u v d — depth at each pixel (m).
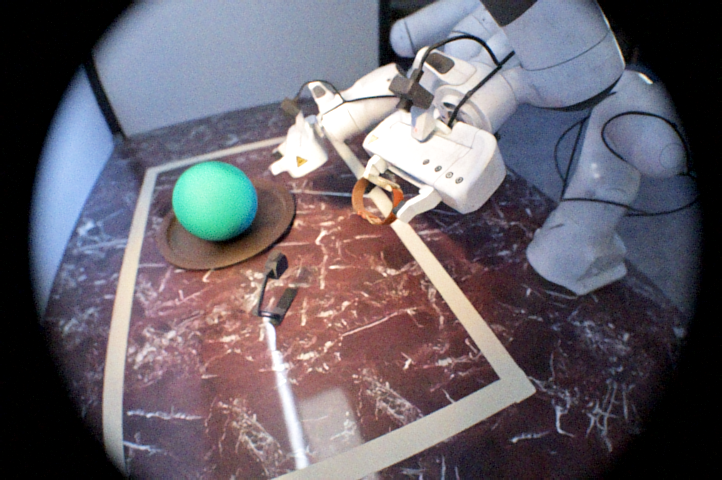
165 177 0.904
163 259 0.648
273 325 0.527
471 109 0.319
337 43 1.273
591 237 0.494
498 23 0.256
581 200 0.467
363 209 0.373
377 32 1.301
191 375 0.460
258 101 1.316
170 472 0.355
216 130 1.144
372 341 0.502
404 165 0.336
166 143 1.088
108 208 0.799
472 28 0.480
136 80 1.053
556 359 0.465
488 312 0.535
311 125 0.590
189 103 1.202
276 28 1.142
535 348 0.481
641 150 0.320
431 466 0.368
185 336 0.511
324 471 0.366
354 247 0.661
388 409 0.424
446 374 0.458
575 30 0.216
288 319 0.535
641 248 1.673
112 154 1.059
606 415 0.392
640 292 0.548
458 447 0.383
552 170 2.309
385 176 0.865
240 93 1.262
